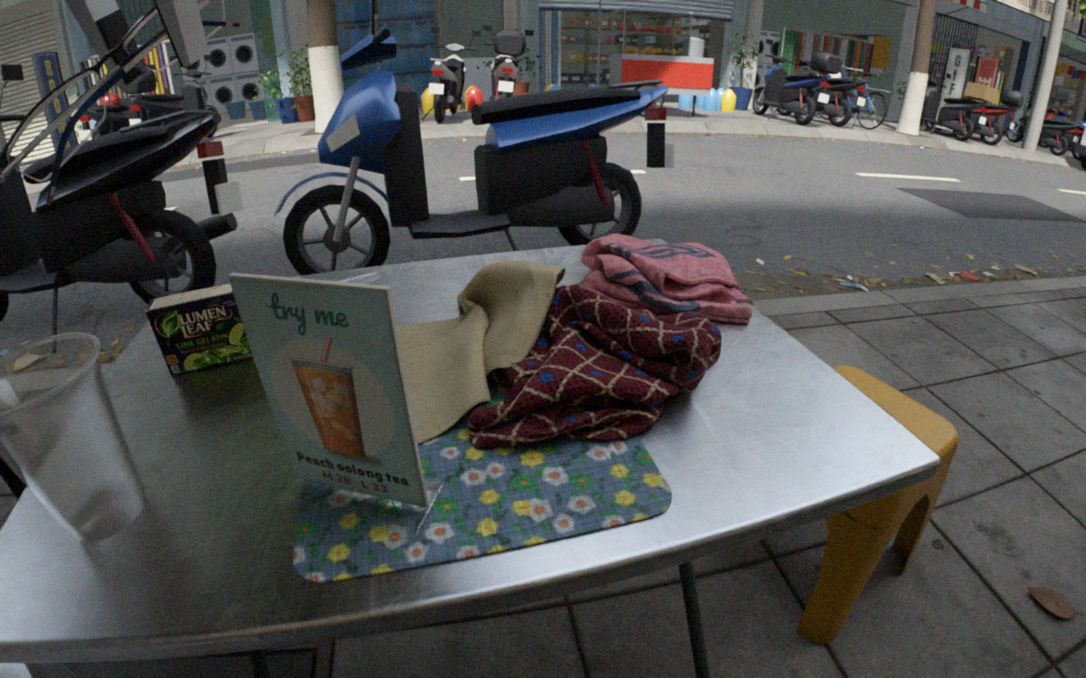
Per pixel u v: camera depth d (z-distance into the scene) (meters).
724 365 0.466
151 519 0.300
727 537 0.304
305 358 0.269
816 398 0.420
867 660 0.705
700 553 0.303
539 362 0.424
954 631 0.723
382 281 0.635
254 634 0.241
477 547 0.293
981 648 0.686
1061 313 1.809
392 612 0.258
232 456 0.357
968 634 0.713
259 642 0.244
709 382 0.442
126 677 0.652
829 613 0.711
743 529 0.306
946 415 1.242
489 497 0.327
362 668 0.722
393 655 0.745
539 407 0.366
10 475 0.695
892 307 1.818
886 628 0.750
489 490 0.332
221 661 0.705
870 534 0.641
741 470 0.348
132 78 0.193
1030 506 0.939
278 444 0.371
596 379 0.371
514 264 0.488
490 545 0.294
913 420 0.728
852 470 0.343
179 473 0.339
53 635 0.217
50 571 0.253
